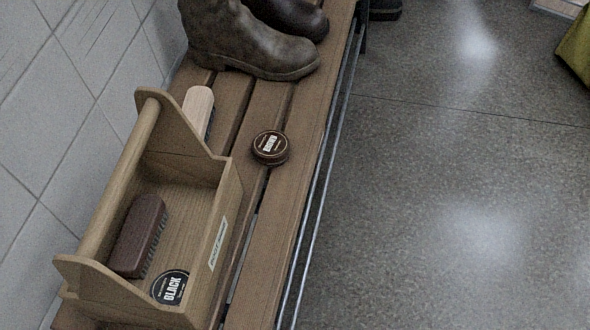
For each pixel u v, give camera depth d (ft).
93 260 1.503
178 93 2.767
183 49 3.012
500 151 4.637
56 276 2.141
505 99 4.982
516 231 4.199
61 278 2.178
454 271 3.986
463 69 5.180
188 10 2.524
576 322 3.802
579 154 4.653
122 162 1.709
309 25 2.891
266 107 2.739
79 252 1.528
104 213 1.612
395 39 5.379
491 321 3.782
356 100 4.901
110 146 2.396
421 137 4.689
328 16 3.150
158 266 2.191
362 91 4.966
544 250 4.114
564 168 4.562
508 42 5.422
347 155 4.547
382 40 5.363
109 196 1.640
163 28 2.727
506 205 4.330
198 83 2.812
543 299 3.890
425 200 4.326
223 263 2.248
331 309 3.785
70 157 2.110
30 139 1.861
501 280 3.960
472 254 4.071
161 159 2.239
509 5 5.751
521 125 4.812
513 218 4.264
